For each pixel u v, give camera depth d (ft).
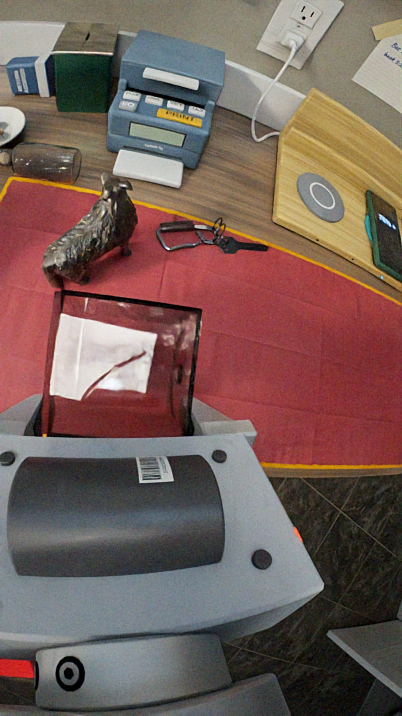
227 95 1.076
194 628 0.167
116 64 0.938
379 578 3.865
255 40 0.801
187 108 0.827
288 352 0.994
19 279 0.769
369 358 1.123
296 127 1.102
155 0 0.654
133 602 0.177
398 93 0.835
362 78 0.836
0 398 0.703
